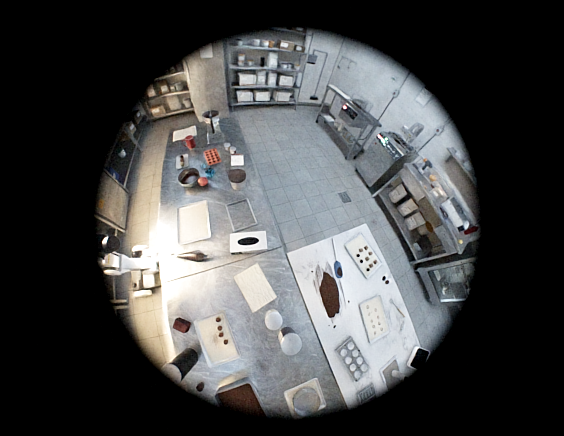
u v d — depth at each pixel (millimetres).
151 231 1558
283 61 2508
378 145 2064
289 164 2489
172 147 1092
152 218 1628
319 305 792
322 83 3261
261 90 2888
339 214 2224
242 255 835
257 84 2692
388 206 2271
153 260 1152
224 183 1024
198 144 1155
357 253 979
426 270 1774
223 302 706
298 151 2698
